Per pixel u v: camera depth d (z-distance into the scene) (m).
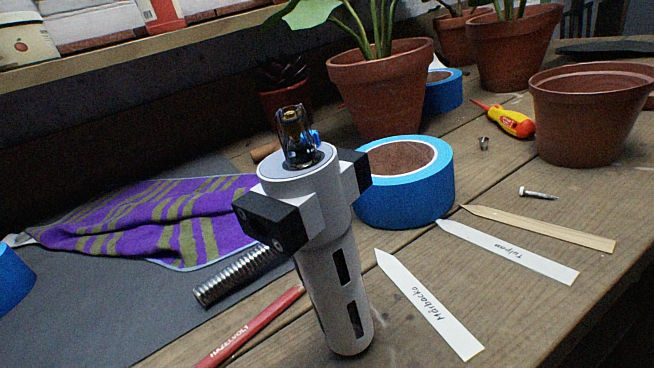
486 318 0.212
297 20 0.344
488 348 0.195
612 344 0.719
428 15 0.843
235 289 0.287
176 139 0.622
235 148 0.618
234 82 0.644
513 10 0.530
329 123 0.620
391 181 0.288
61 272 0.376
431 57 0.414
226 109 0.653
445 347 0.202
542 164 0.347
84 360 0.256
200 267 0.321
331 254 0.160
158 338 0.258
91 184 0.572
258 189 0.156
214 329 0.255
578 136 0.305
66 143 0.535
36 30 0.419
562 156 0.327
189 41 0.454
